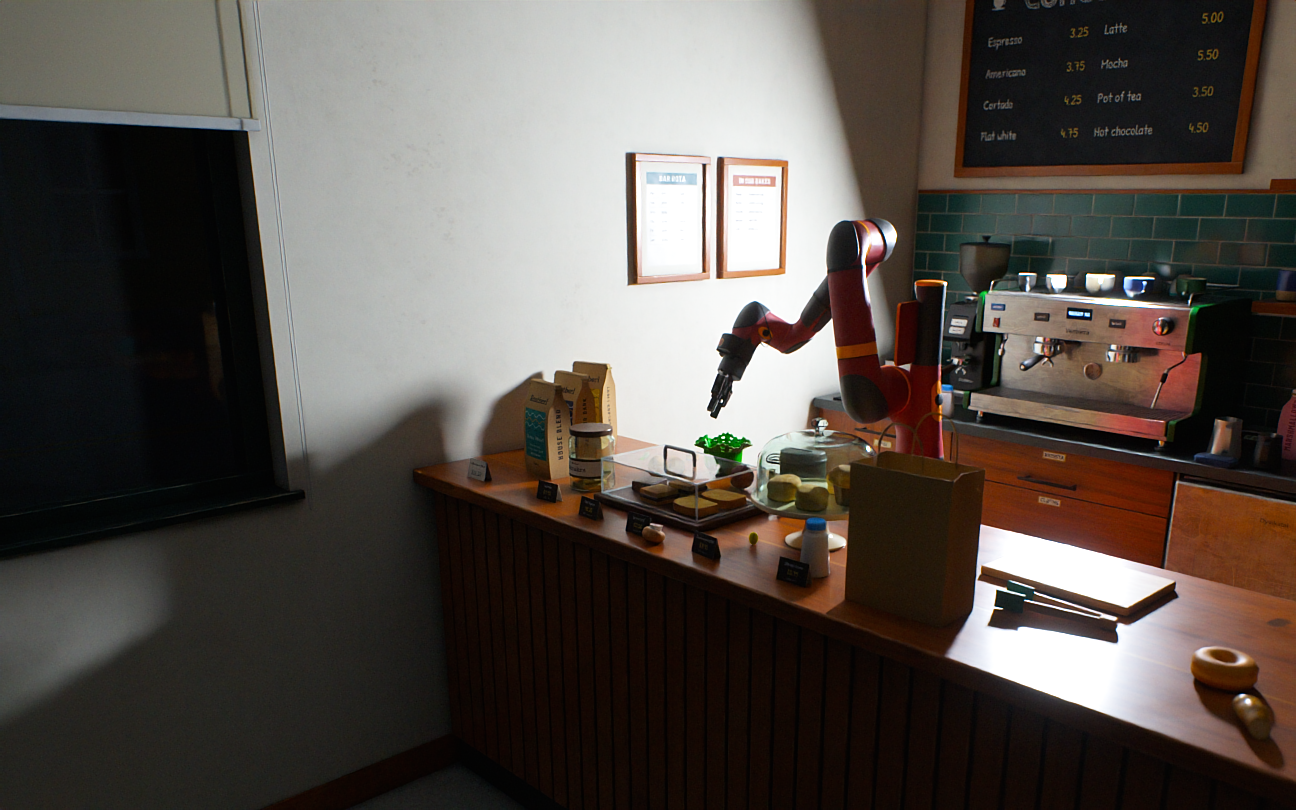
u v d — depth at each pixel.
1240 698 1.447
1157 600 1.884
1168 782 1.478
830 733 1.917
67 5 2.002
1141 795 1.497
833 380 4.002
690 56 3.159
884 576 1.806
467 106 2.665
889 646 1.717
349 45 2.419
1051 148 3.696
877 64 3.798
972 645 1.687
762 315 2.900
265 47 2.289
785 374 3.790
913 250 4.202
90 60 2.047
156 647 2.389
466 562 2.748
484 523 2.649
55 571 2.207
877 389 2.630
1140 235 3.544
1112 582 1.921
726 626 2.067
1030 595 1.849
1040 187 3.771
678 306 3.339
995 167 3.852
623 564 2.262
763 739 2.052
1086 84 3.564
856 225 2.596
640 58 3.026
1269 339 3.323
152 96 2.137
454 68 2.618
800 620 1.851
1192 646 1.689
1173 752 1.401
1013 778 1.649
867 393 2.625
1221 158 3.309
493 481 2.645
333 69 2.404
